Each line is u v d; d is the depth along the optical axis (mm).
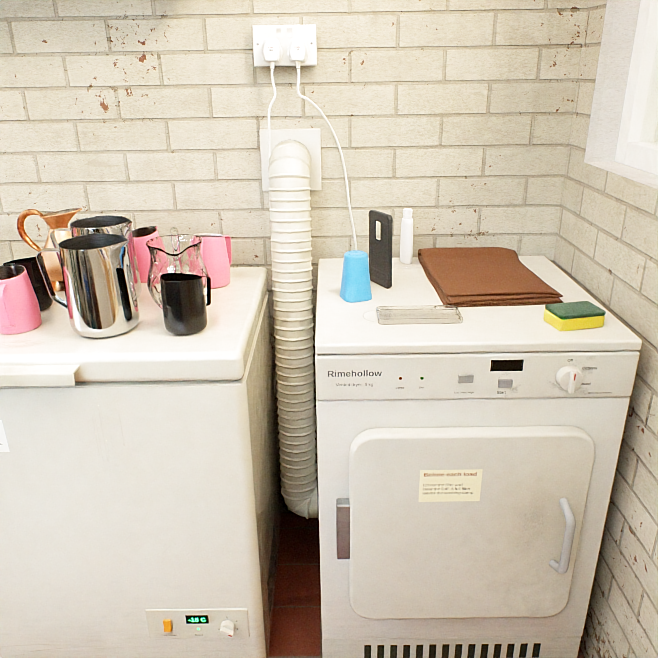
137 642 1370
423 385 1155
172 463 1186
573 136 1509
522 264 1503
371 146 1542
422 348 1126
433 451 1174
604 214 1345
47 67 1471
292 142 1496
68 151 1546
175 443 1168
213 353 1099
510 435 1163
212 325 1214
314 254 1650
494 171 1566
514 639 1421
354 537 1255
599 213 1370
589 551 1315
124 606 1329
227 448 1173
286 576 1736
